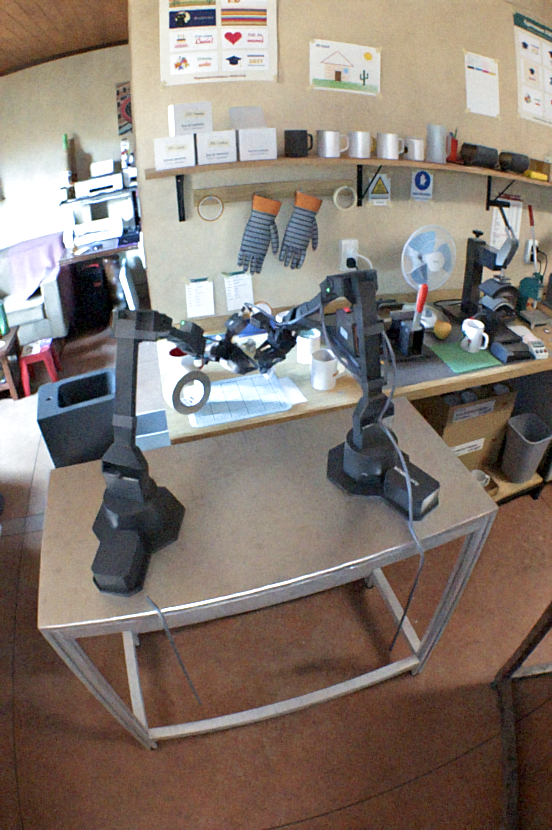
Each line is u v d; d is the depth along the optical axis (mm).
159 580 843
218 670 1513
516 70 1450
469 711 1276
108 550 834
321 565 866
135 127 1305
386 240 1794
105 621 762
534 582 1697
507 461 2032
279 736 1288
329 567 861
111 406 2349
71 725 1264
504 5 1238
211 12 1126
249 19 1173
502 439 2079
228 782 1139
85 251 3494
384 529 931
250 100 1359
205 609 819
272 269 1736
